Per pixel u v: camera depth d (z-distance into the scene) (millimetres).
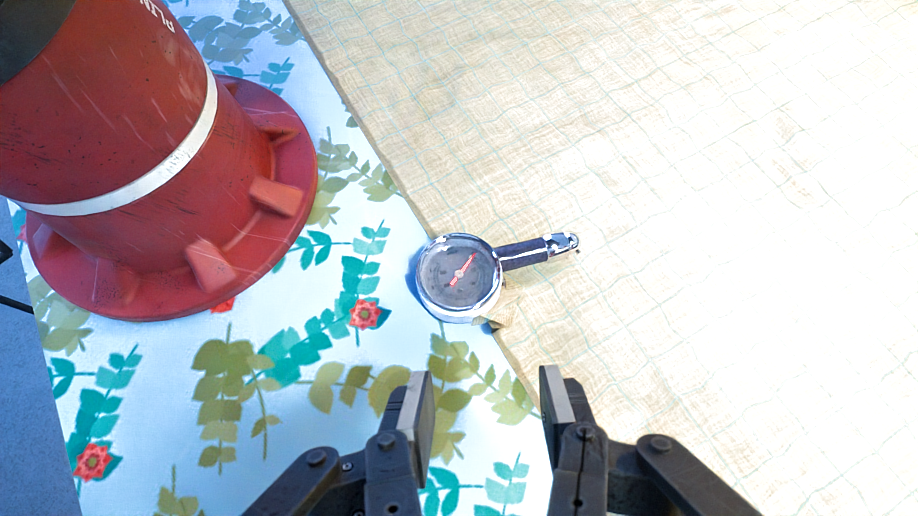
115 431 297
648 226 343
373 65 406
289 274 335
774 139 369
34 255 333
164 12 252
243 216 331
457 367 308
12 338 1143
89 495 283
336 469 129
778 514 271
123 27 219
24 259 344
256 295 330
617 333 313
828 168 358
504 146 372
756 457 283
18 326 1154
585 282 327
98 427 298
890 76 390
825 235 337
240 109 330
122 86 225
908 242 334
